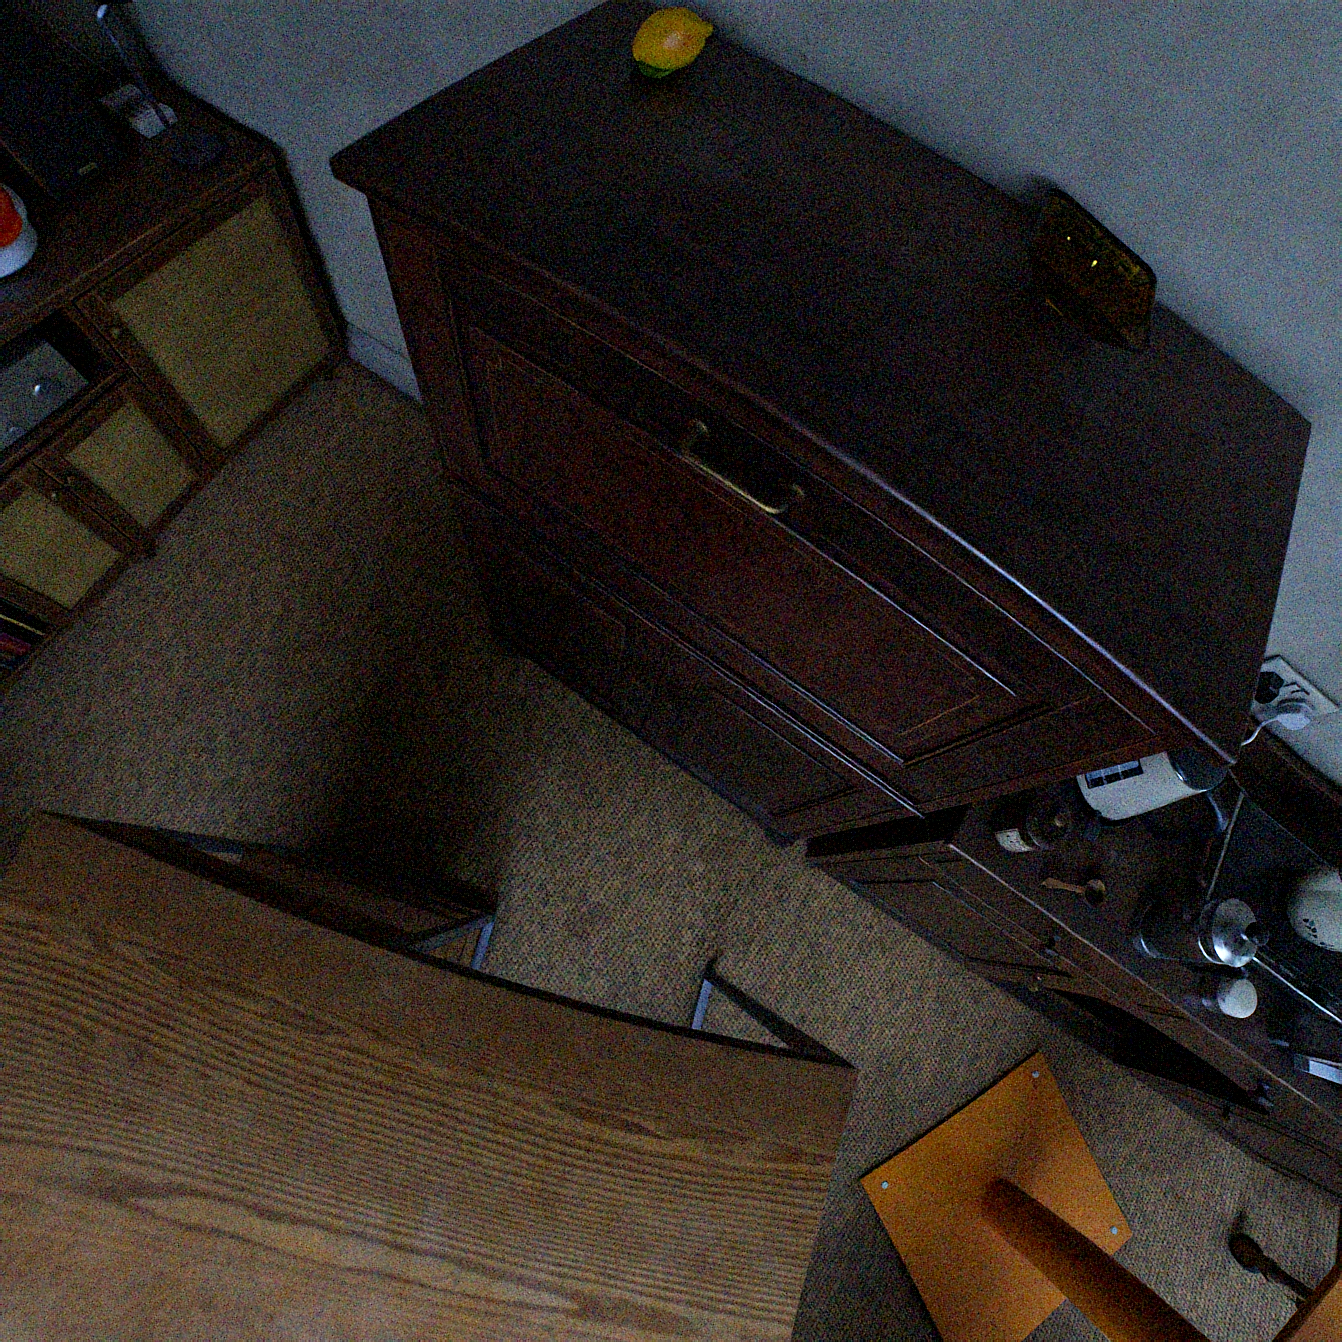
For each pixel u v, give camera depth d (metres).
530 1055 0.701
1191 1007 0.916
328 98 1.128
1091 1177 1.594
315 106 1.166
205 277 1.353
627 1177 0.672
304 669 1.748
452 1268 0.616
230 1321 0.575
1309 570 0.768
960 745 0.794
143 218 1.187
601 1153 0.677
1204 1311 1.540
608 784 1.777
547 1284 0.623
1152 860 0.982
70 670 1.639
